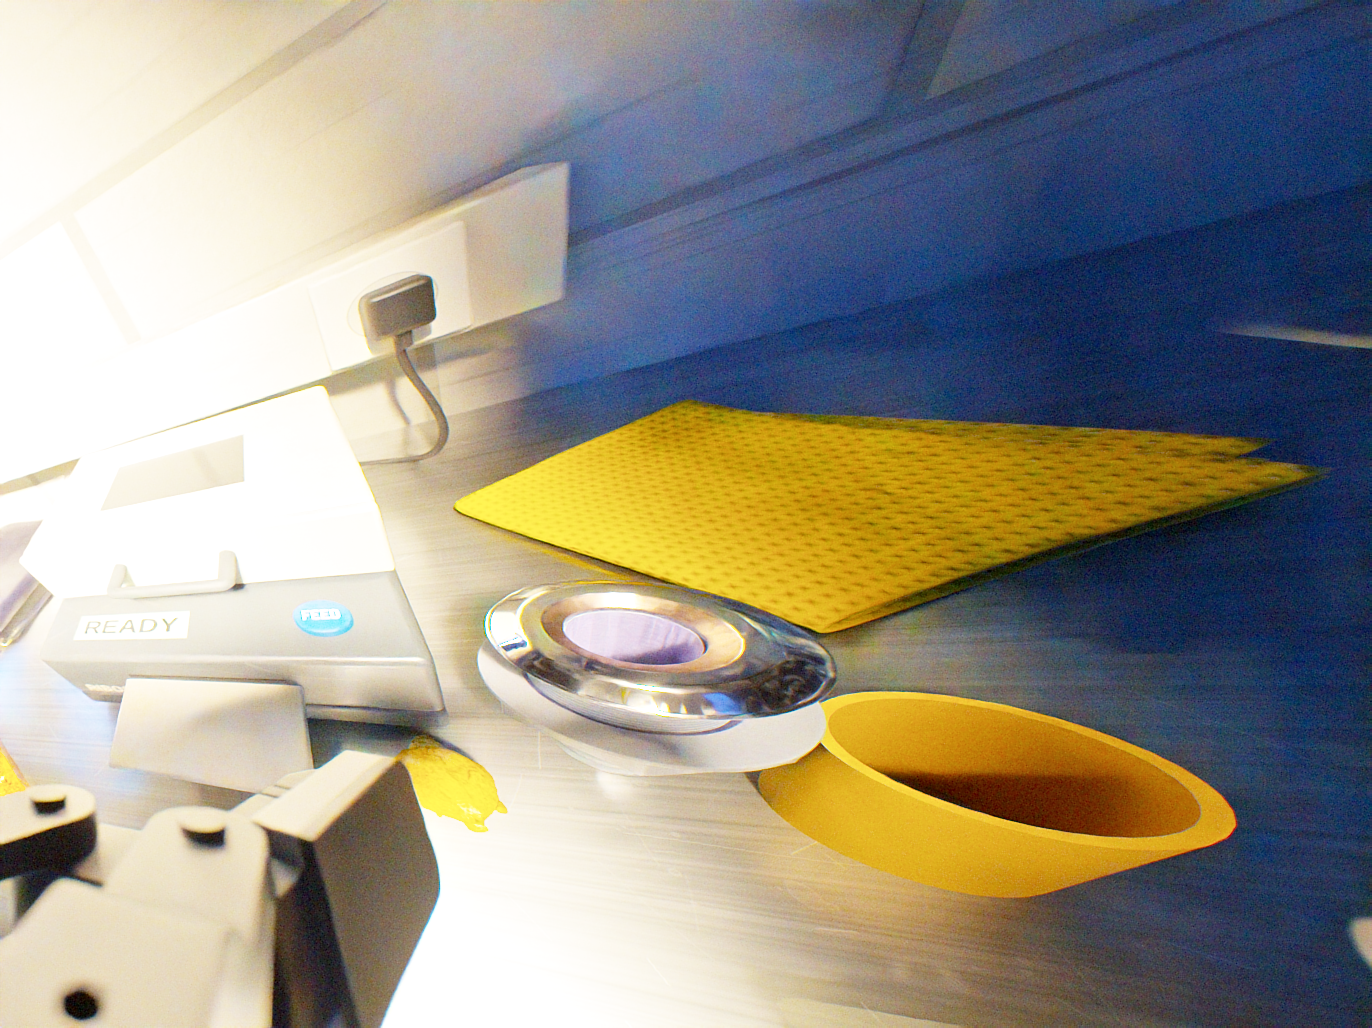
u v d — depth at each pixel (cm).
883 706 12.3
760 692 10.8
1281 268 20.4
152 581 26.0
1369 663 12.1
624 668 12.2
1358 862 10.3
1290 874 10.6
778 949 12.7
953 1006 11.0
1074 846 9.5
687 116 24.9
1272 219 22.2
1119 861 9.5
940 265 27.0
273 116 28.6
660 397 30.6
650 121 25.4
